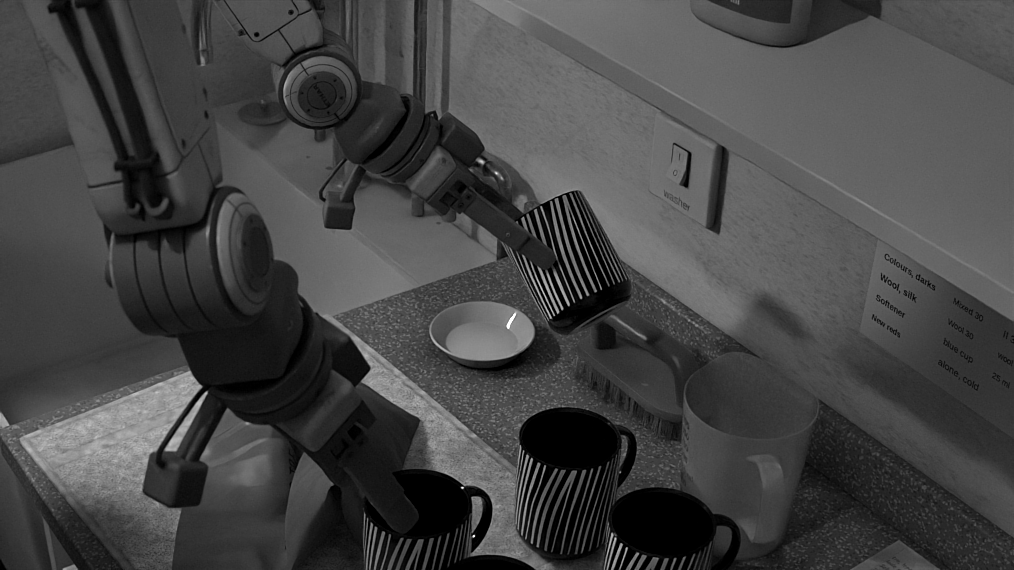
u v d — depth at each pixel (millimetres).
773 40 1137
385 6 1853
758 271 1434
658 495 1223
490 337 1569
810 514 1362
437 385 1507
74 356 2110
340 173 1905
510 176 1734
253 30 1177
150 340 2168
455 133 1268
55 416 1436
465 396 1494
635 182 1550
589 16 1176
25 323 2043
